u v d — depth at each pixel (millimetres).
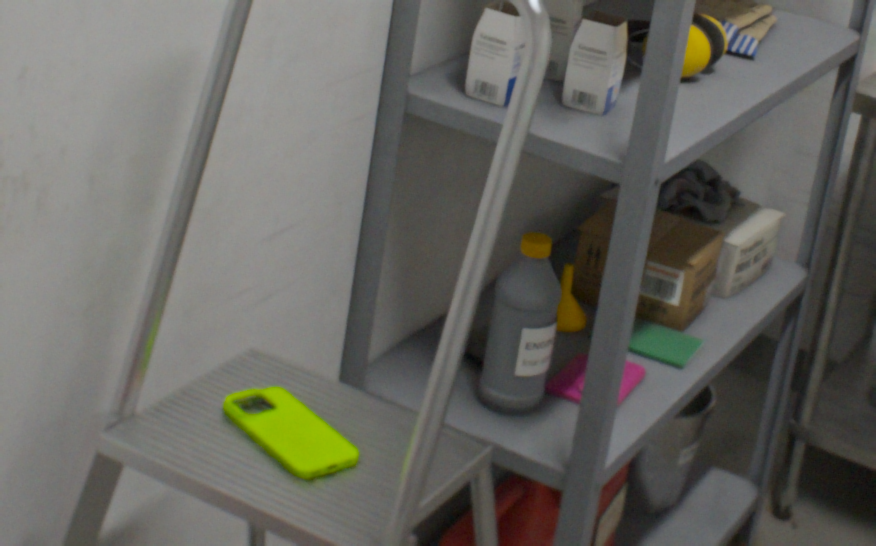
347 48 2120
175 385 1979
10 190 1632
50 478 1812
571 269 2582
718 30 2453
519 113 1592
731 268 2759
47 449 1794
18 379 1720
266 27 1948
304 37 2025
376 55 2190
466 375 2401
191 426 1737
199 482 1649
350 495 1664
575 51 2223
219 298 2013
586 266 2667
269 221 2066
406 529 1602
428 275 2500
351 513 1636
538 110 2215
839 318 3618
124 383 1729
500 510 2407
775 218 2878
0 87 1582
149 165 1820
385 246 2354
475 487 1805
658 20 2027
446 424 2271
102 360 1839
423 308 2515
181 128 1853
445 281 2558
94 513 1740
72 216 1727
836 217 3581
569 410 2353
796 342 2973
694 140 2200
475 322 2559
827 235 3597
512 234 2735
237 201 1991
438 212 2473
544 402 2363
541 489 2485
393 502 1610
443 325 2534
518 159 1599
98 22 1682
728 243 2750
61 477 1829
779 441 3475
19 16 1579
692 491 3015
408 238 2410
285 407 1777
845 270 3059
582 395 2165
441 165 2441
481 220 1596
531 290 2264
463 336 1599
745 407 3589
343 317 2301
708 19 2461
